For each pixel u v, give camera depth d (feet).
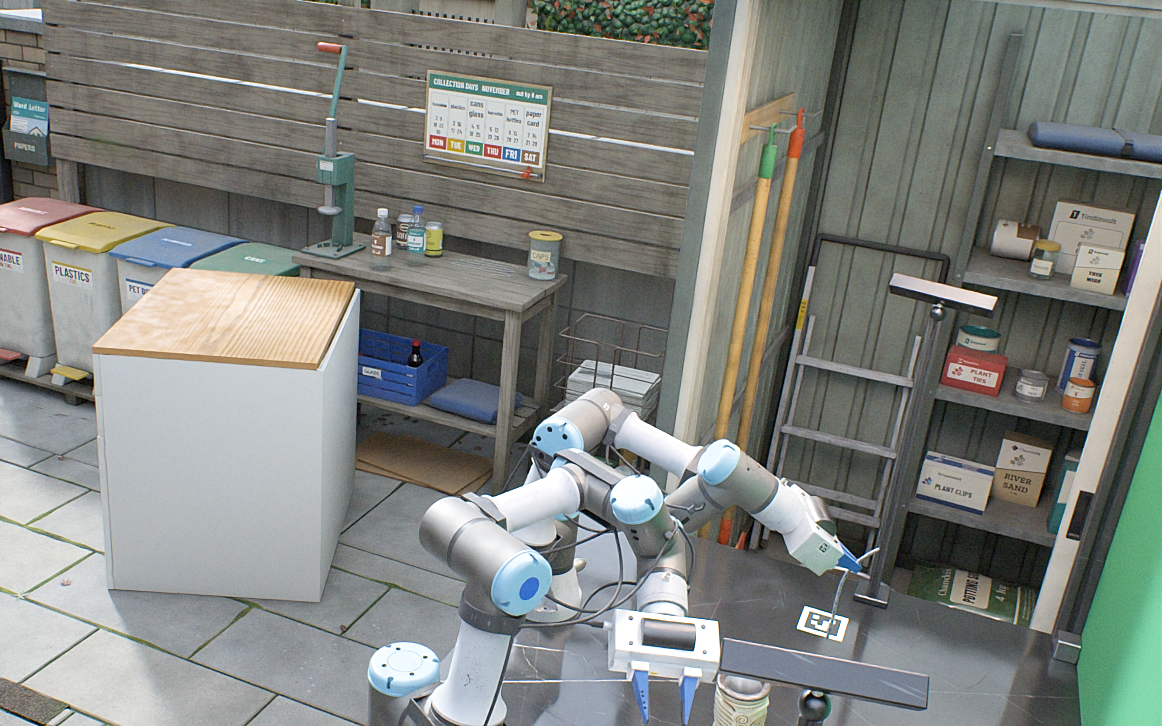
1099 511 5.944
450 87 12.849
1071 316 11.054
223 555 10.685
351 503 12.821
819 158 11.441
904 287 5.949
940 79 10.832
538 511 4.505
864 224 11.553
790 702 5.596
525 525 4.496
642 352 12.850
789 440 12.642
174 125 14.599
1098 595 5.989
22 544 11.422
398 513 12.700
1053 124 10.077
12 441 13.515
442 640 10.517
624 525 4.457
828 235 11.678
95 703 9.272
